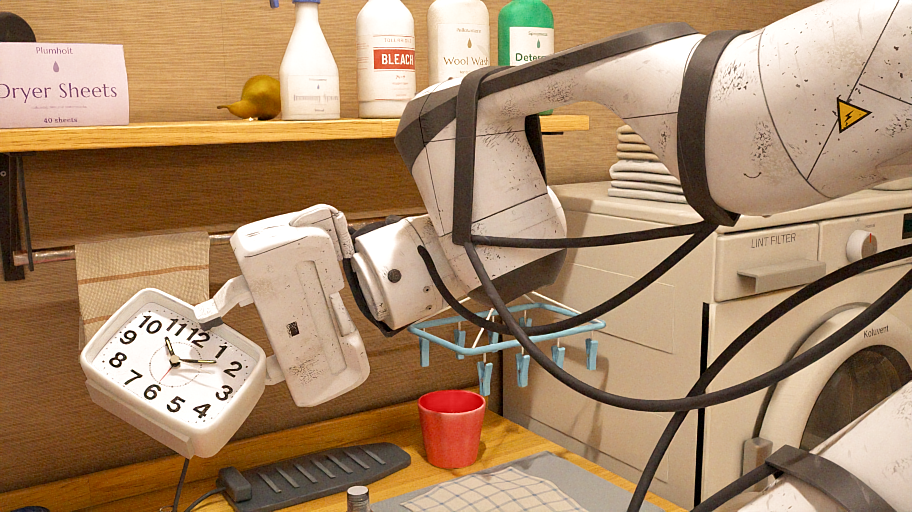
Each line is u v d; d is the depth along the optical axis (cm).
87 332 89.8
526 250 62.2
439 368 147.1
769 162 45.7
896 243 130.7
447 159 62.3
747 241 110.3
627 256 122.1
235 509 113.2
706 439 113.0
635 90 51.1
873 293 130.2
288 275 65.6
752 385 44.6
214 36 117.7
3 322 108.1
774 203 48.0
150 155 115.2
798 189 46.4
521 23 114.6
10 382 109.5
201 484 122.1
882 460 39.5
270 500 114.3
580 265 131.1
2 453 110.2
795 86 43.6
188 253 95.1
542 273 63.5
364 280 70.8
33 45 81.8
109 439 117.7
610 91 52.7
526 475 121.2
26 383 110.6
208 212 120.8
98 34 109.4
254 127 92.1
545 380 141.9
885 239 128.8
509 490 116.5
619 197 130.7
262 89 110.2
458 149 61.3
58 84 83.5
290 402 132.3
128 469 117.4
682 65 49.2
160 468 119.9
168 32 114.2
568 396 137.1
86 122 85.4
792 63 43.8
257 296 65.5
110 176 112.8
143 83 113.4
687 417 115.5
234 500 113.4
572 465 124.9
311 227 64.9
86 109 85.2
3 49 80.5
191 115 117.5
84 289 89.4
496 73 60.2
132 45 111.9
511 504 112.6
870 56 41.1
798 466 43.4
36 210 108.3
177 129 87.6
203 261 96.1
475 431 125.6
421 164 63.8
